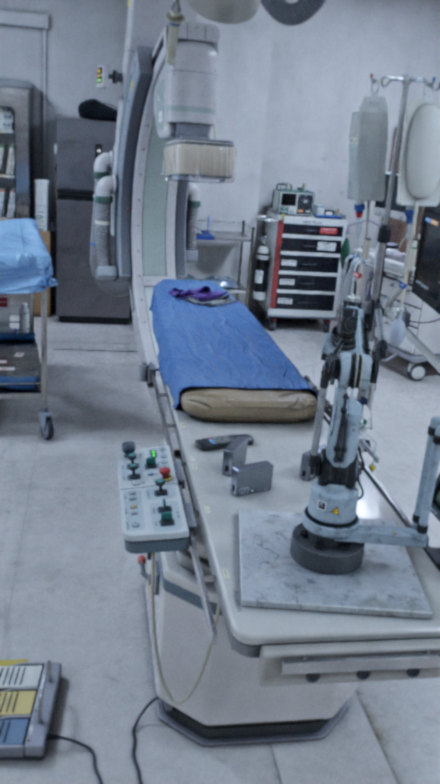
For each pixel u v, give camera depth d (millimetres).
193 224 4775
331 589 1547
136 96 4115
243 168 6545
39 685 2307
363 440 2399
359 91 6679
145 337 4464
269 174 6794
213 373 2621
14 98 6017
